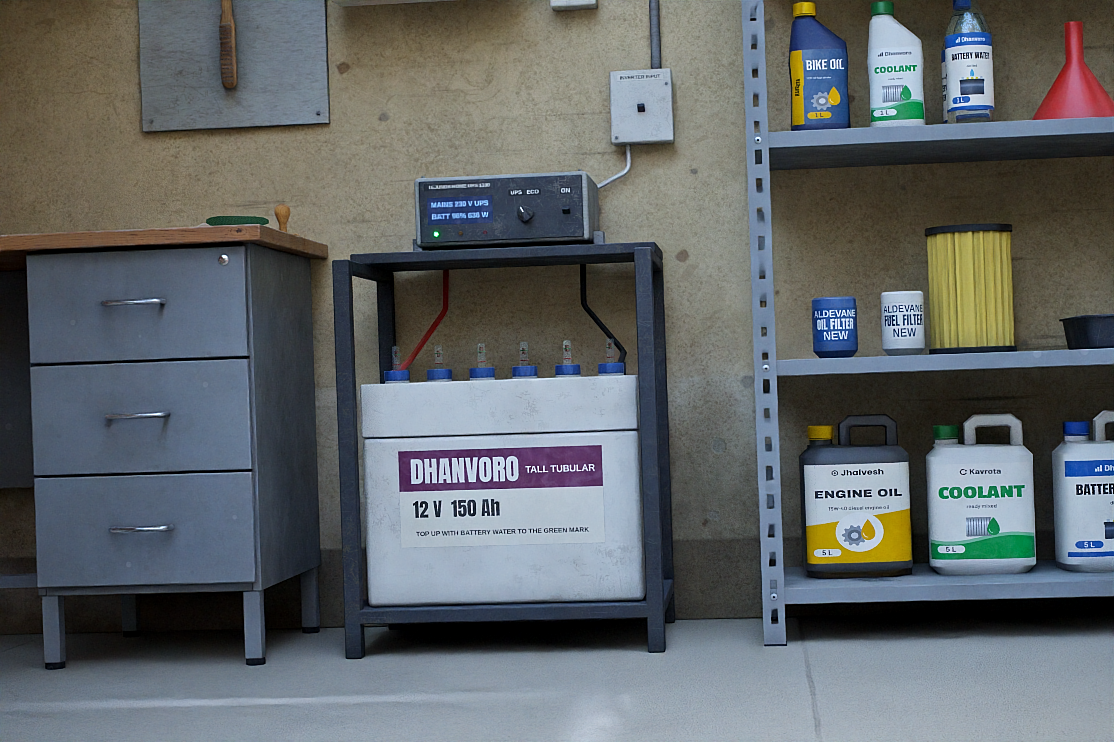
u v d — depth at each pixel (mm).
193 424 3460
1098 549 3567
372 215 3976
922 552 3870
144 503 3468
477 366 3955
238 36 3984
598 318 3855
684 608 3915
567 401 3511
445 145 3961
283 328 3695
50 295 3485
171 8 3997
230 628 4004
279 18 3976
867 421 3667
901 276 3874
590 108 3933
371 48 3976
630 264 3926
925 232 3644
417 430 3537
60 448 3483
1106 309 3836
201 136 4010
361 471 3978
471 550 3527
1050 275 3847
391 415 3541
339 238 3982
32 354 3488
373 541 3544
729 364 3907
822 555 3616
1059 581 3448
